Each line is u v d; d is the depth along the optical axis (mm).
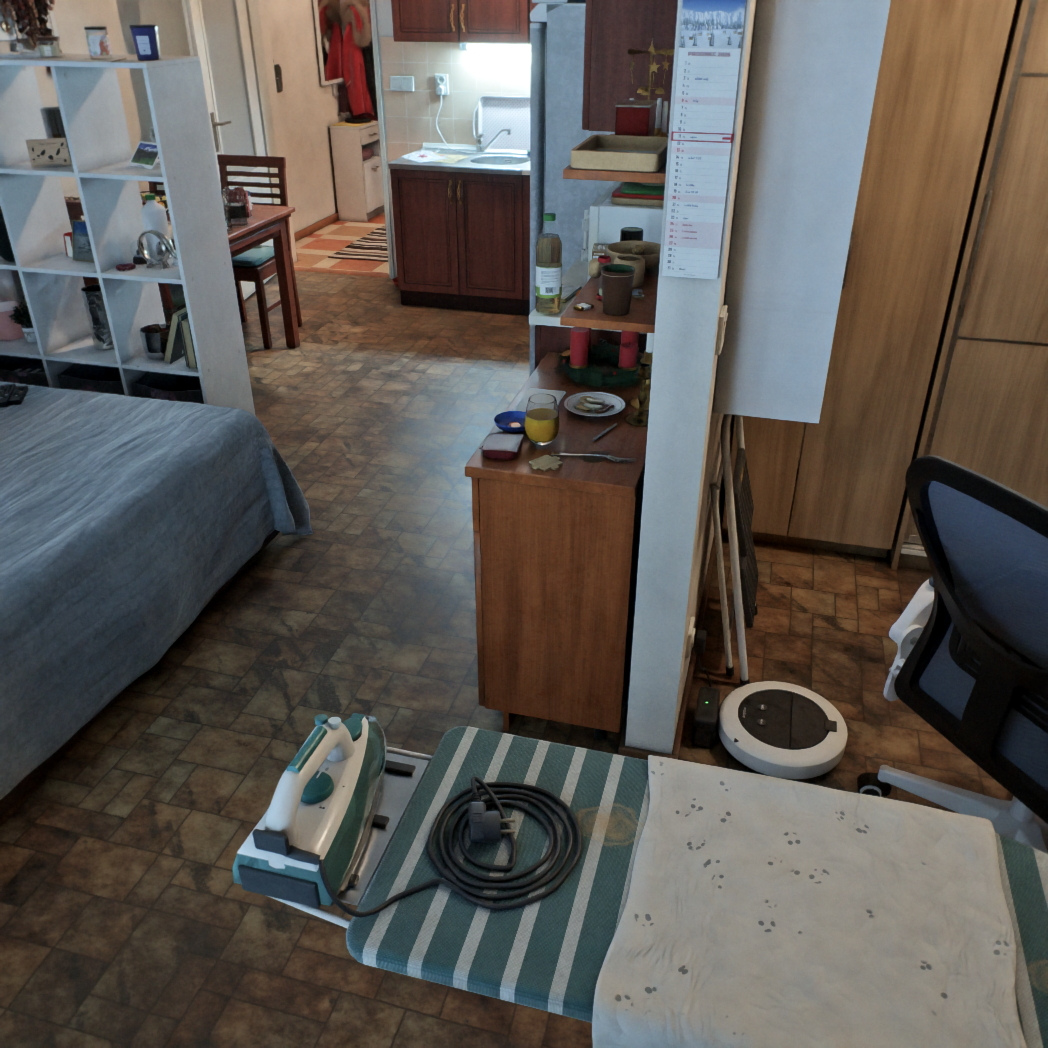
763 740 2425
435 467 3960
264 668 2811
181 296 4427
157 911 2081
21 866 2186
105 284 3686
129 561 2575
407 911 1028
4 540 2432
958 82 2537
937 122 2594
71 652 2390
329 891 986
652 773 1200
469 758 1229
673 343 1891
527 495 2190
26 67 3637
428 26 5295
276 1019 1865
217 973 1951
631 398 2534
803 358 2007
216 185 3682
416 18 5291
